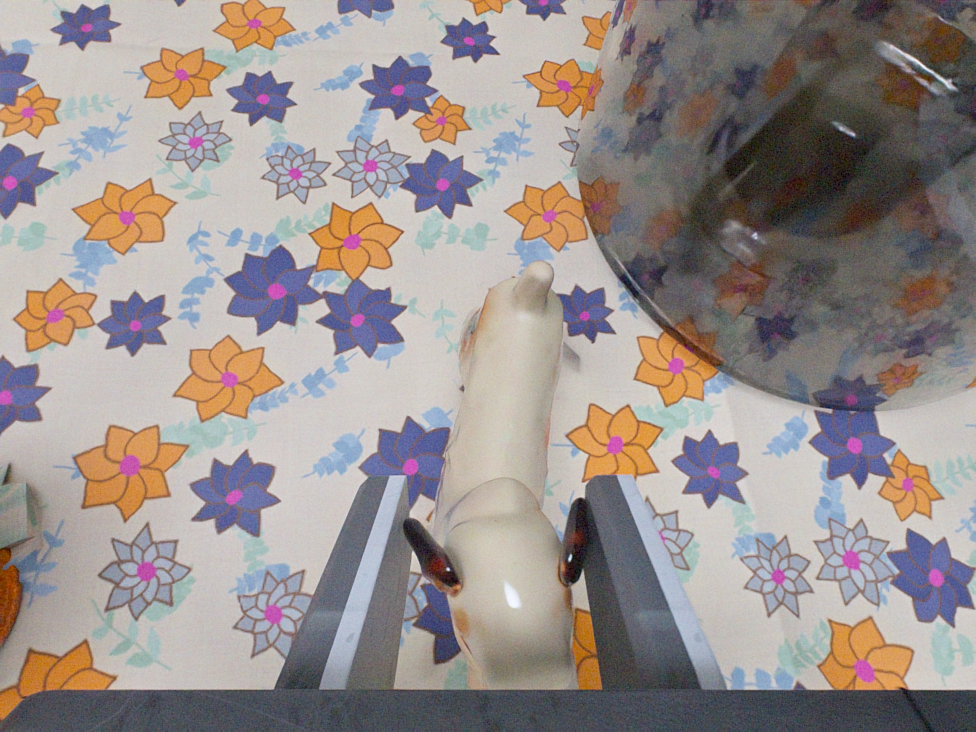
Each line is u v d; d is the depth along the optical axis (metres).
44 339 0.204
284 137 0.244
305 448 0.204
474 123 0.257
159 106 0.243
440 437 0.210
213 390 0.207
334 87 0.255
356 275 0.227
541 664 0.100
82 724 0.055
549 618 0.102
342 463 0.204
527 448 0.146
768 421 0.224
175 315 0.215
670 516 0.209
